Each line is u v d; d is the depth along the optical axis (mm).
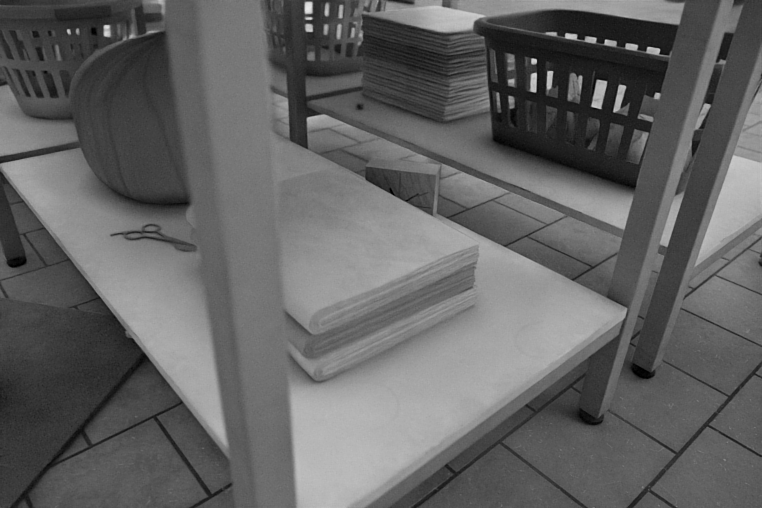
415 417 673
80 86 1037
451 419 672
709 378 1115
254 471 452
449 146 1436
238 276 366
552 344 793
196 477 892
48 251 1444
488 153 1402
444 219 1100
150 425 978
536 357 769
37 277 1345
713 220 1128
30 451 910
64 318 1198
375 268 743
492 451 951
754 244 1576
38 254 1431
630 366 1138
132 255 959
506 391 713
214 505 852
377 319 732
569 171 1320
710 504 877
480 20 1342
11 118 1523
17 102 1547
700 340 1214
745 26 804
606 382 948
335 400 692
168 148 1018
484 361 759
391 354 766
